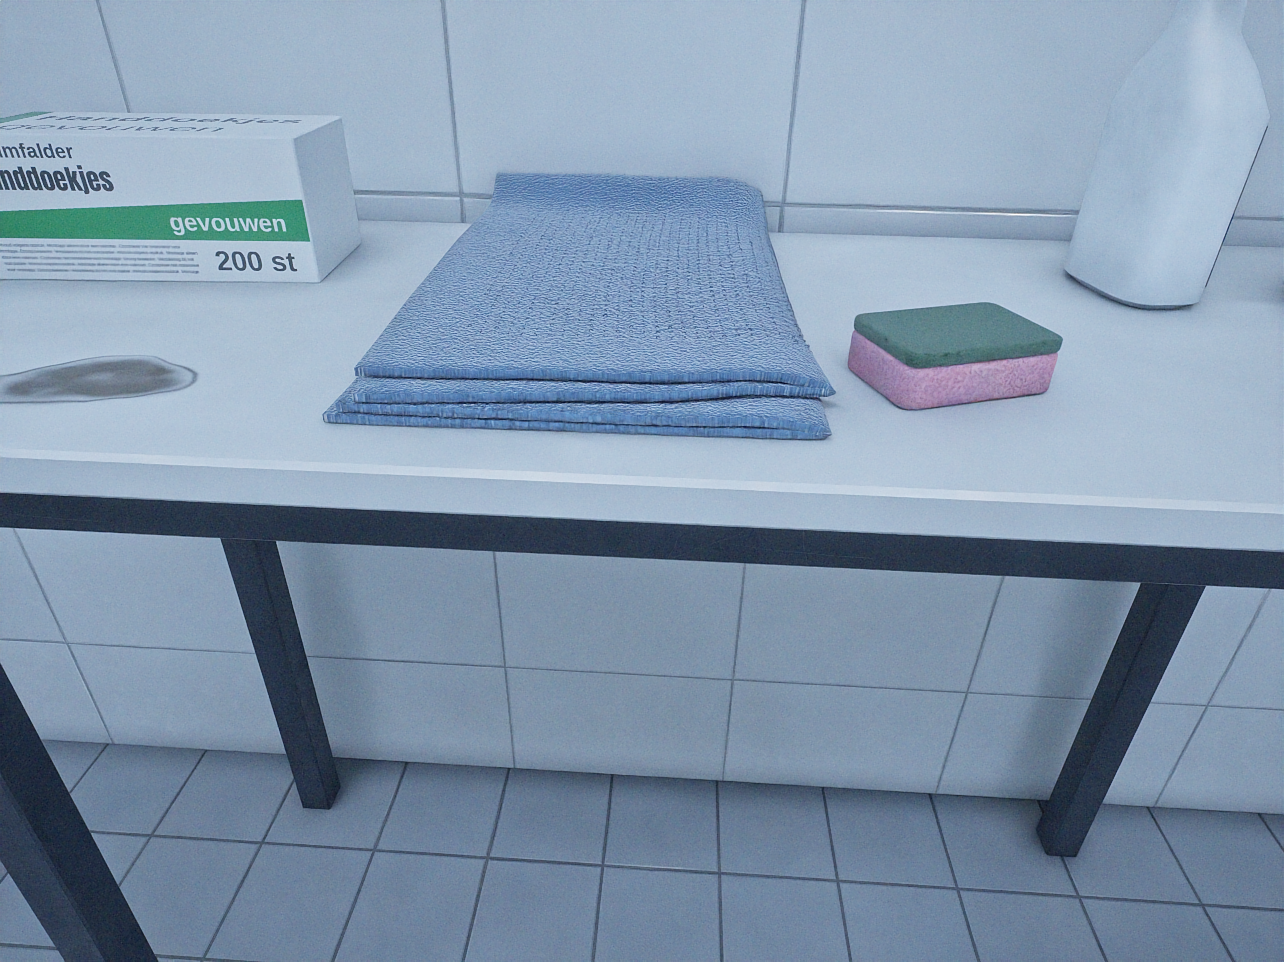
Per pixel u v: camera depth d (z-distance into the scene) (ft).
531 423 1.306
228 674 3.640
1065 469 1.231
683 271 1.853
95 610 3.488
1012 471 1.223
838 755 3.665
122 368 1.497
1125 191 1.832
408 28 2.266
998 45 2.198
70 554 3.334
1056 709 3.438
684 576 3.196
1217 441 1.316
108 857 3.427
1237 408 1.423
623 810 3.659
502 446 1.268
